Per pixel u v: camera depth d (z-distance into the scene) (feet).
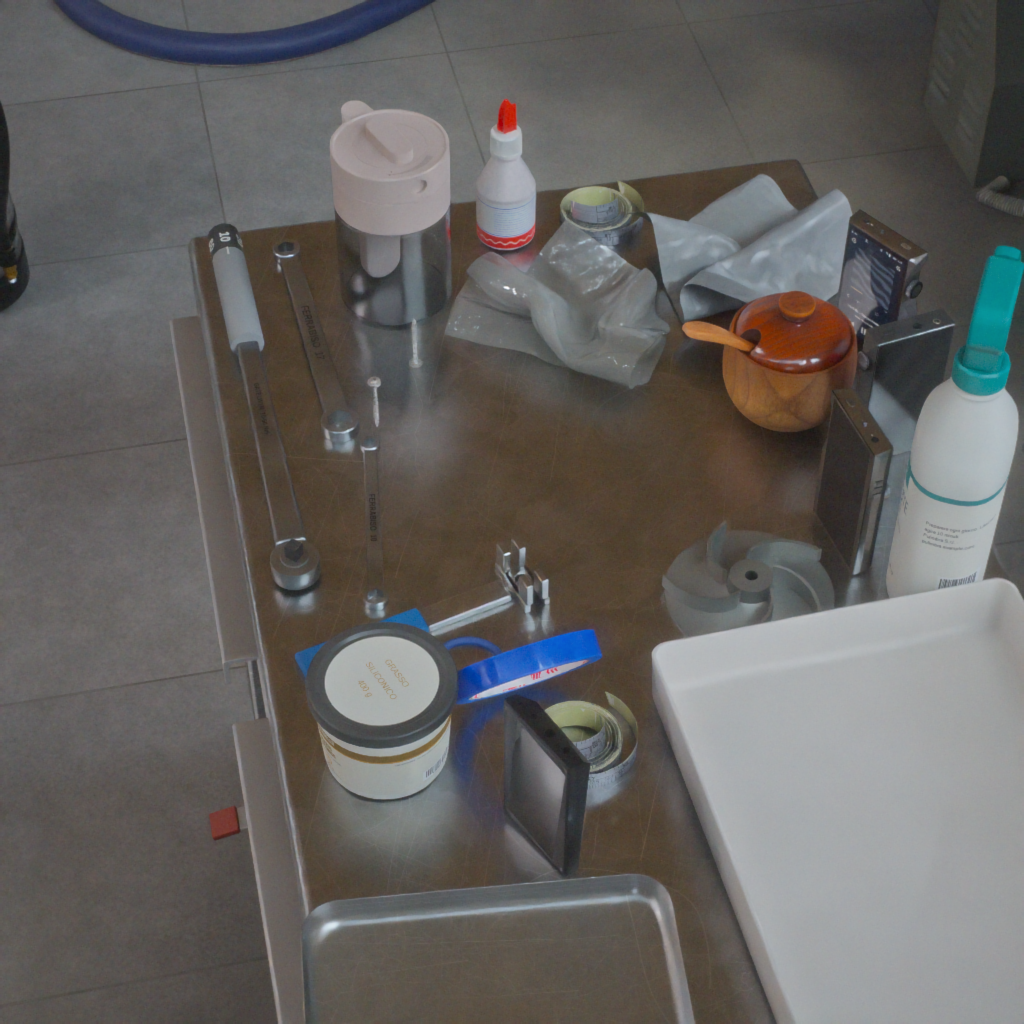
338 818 4.272
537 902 4.119
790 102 10.724
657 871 4.185
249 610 4.819
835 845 4.217
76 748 7.870
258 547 4.790
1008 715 4.446
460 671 4.261
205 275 5.454
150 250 9.895
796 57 11.001
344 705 4.173
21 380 9.270
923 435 4.345
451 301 5.385
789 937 4.069
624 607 4.667
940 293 9.690
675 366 5.216
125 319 9.554
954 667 4.537
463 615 4.630
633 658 4.565
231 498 4.930
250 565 4.756
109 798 7.711
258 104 10.703
